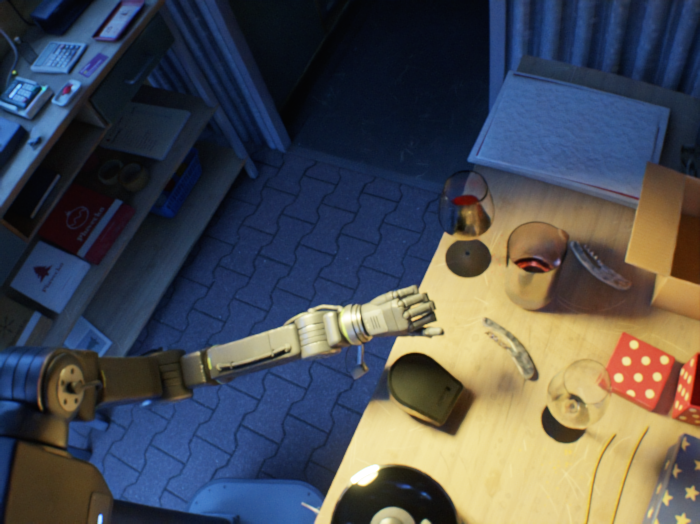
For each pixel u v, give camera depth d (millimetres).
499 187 1075
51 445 618
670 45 1139
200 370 930
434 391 884
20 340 1692
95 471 684
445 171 2172
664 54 1173
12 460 548
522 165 1069
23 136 1460
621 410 847
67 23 1655
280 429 1866
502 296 976
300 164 2362
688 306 854
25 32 1740
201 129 1975
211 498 1565
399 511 753
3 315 1756
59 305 1731
